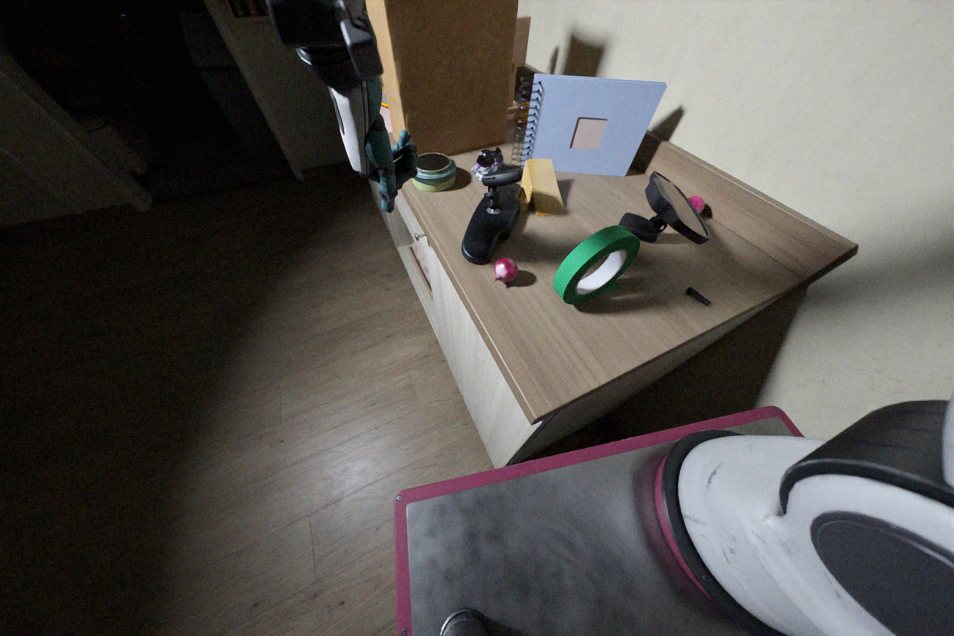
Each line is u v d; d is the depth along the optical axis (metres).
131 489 1.024
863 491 0.153
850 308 0.441
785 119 0.436
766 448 0.261
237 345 1.370
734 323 0.500
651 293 0.440
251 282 1.603
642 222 0.505
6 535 0.943
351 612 0.855
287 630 0.831
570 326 0.401
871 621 0.166
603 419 1.178
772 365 0.564
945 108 0.321
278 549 0.936
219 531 0.960
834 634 0.179
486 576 0.275
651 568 0.281
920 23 0.318
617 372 0.362
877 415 0.194
